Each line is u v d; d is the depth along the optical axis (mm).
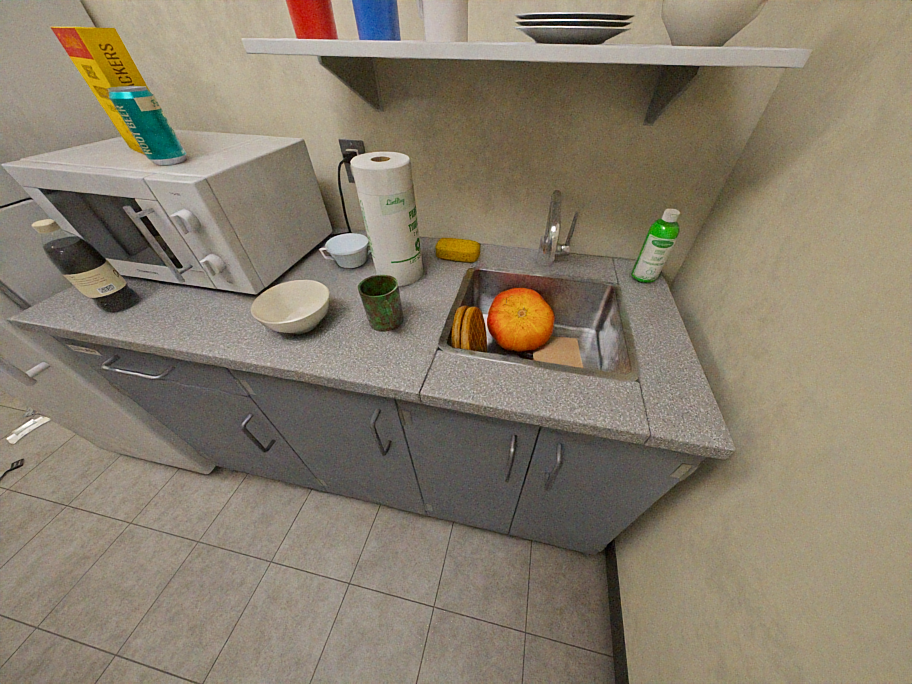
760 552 513
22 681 921
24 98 714
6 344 805
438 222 996
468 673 941
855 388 409
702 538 656
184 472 1360
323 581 1095
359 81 709
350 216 1045
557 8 633
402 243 739
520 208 914
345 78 661
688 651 647
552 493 806
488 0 645
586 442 615
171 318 714
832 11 535
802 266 516
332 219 1066
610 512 812
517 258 926
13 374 782
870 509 373
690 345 671
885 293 392
